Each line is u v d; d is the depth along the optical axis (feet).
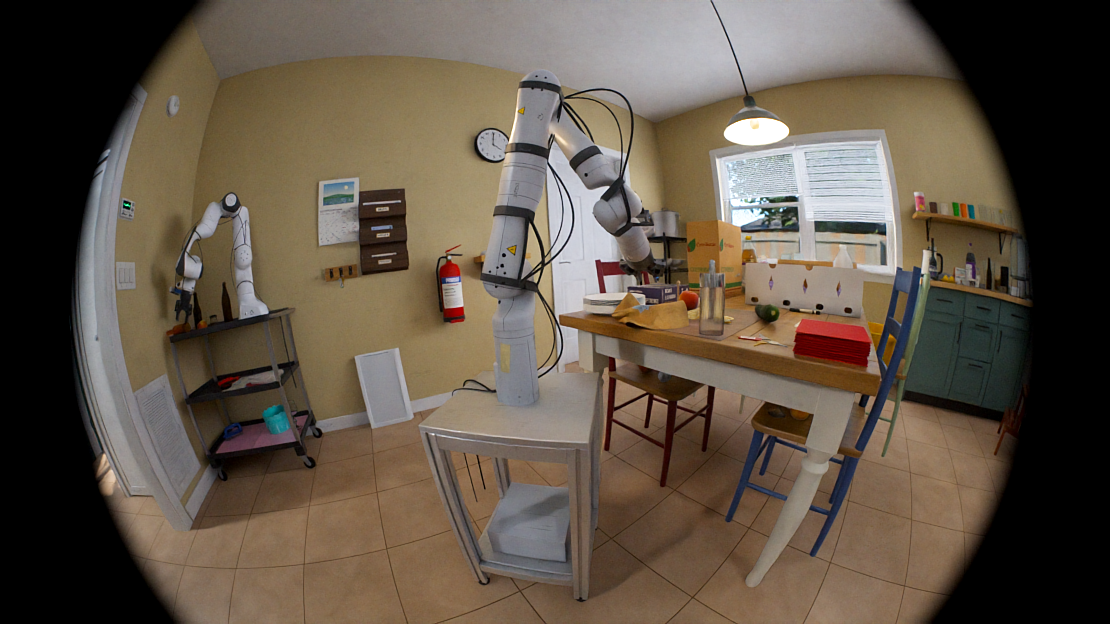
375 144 4.936
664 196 10.395
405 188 5.544
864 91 3.015
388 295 5.719
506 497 2.675
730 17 3.235
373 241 5.158
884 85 2.308
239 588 0.970
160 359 1.705
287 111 3.479
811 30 2.433
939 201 2.232
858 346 1.084
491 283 1.905
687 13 3.524
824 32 2.241
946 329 2.270
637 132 9.233
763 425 2.321
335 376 5.199
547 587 2.208
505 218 1.802
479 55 5.352
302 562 1.873
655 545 2.610
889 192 3.652
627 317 2.615
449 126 5.783
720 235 3.694
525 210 1.772
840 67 3.071
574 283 8.975
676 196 9.959
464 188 6.303
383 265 5.356
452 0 3.187
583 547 1.796
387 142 5.078
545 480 4.018
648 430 5.132
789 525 1.463
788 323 2.212
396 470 4.130
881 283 4.489
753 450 2.437
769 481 3.124
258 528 2.037
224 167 2.880
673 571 2.197
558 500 2.611
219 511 1.881
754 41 3.772
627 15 3.960
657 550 2.532
